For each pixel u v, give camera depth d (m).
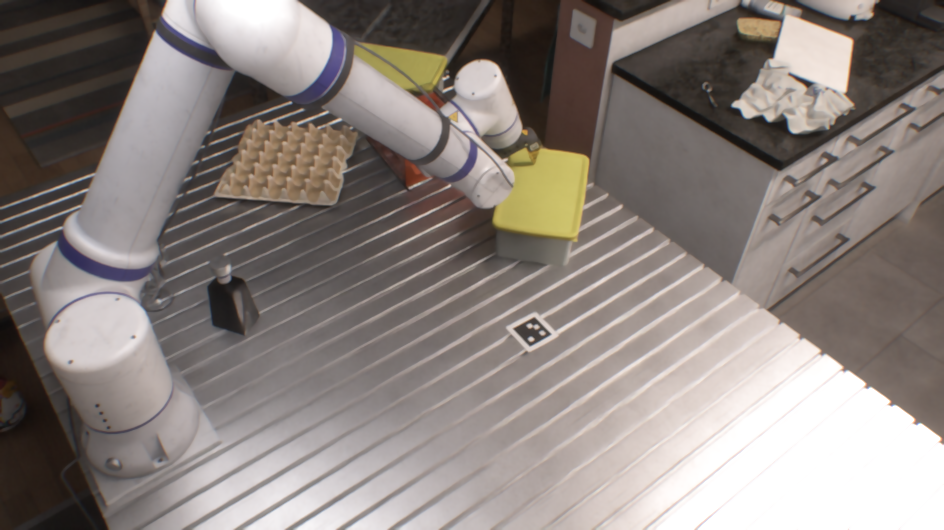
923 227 3.103
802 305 2.798
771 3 2.431
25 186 3.209
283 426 1.460
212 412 1.480
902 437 1.475
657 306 1.686
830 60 2.234
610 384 1.538
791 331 1.641
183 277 1.729
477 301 1.690
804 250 2.523
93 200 1.280
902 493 1.380
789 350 1.605
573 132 2.484
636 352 1.596
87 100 3.649
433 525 1.325
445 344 1.604
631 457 1.423
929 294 2.844
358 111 1.233
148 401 1.298
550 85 2.558
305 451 1.423
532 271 1.756
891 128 2.361
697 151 2.146
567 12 2.271
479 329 1.640
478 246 1.812
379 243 1.815
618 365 1.571
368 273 1.745
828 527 1.333
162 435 1.359
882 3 2.474
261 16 1.044
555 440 1.446
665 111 2.177
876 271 2.924
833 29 2.397
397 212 1.903
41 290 1.348
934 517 1.349
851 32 2.385
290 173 1.956
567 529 1.323
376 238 1.830
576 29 2.258
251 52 1.059
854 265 2.946
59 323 1.248
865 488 1.386
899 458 1.430
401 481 1.382
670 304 1.691
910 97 2.306
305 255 1.792
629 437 1.453
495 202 1.537
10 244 1.796
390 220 1.872
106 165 1.259
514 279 1.738
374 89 1.231
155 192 1.274
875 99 2.125
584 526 1.327
